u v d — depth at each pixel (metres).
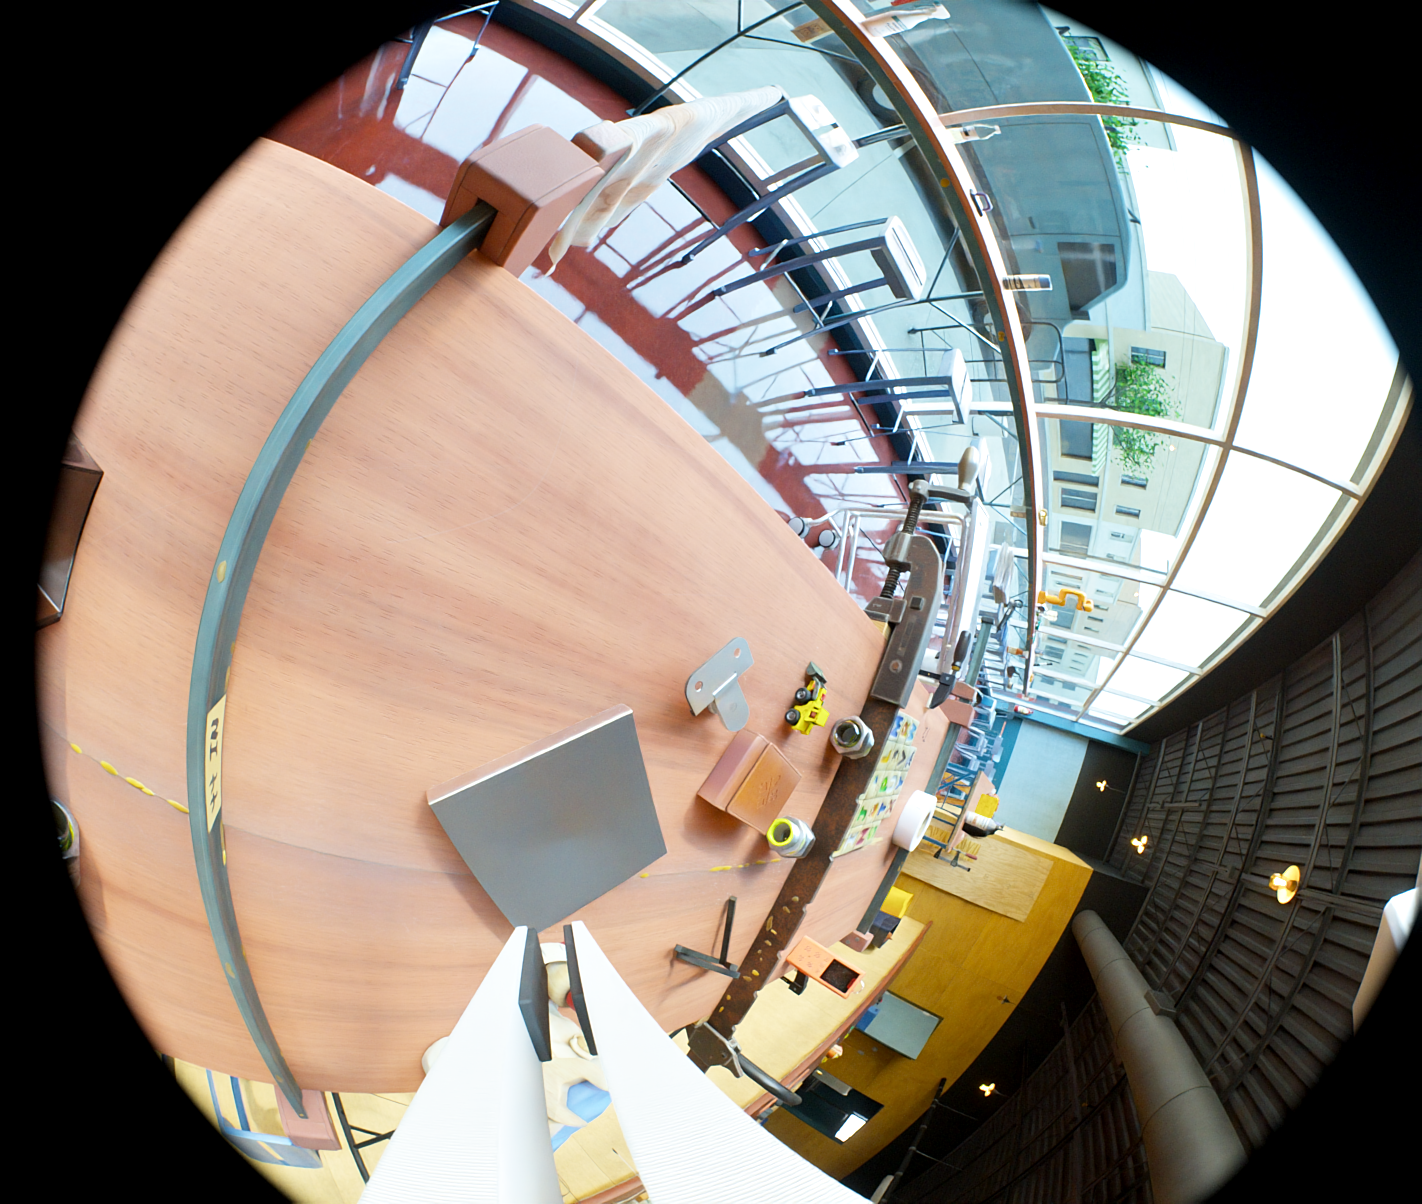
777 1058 1.894
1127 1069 0.811
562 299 0.890
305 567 0.108
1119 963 2.001
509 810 0.199
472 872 0.184
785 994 2.731
